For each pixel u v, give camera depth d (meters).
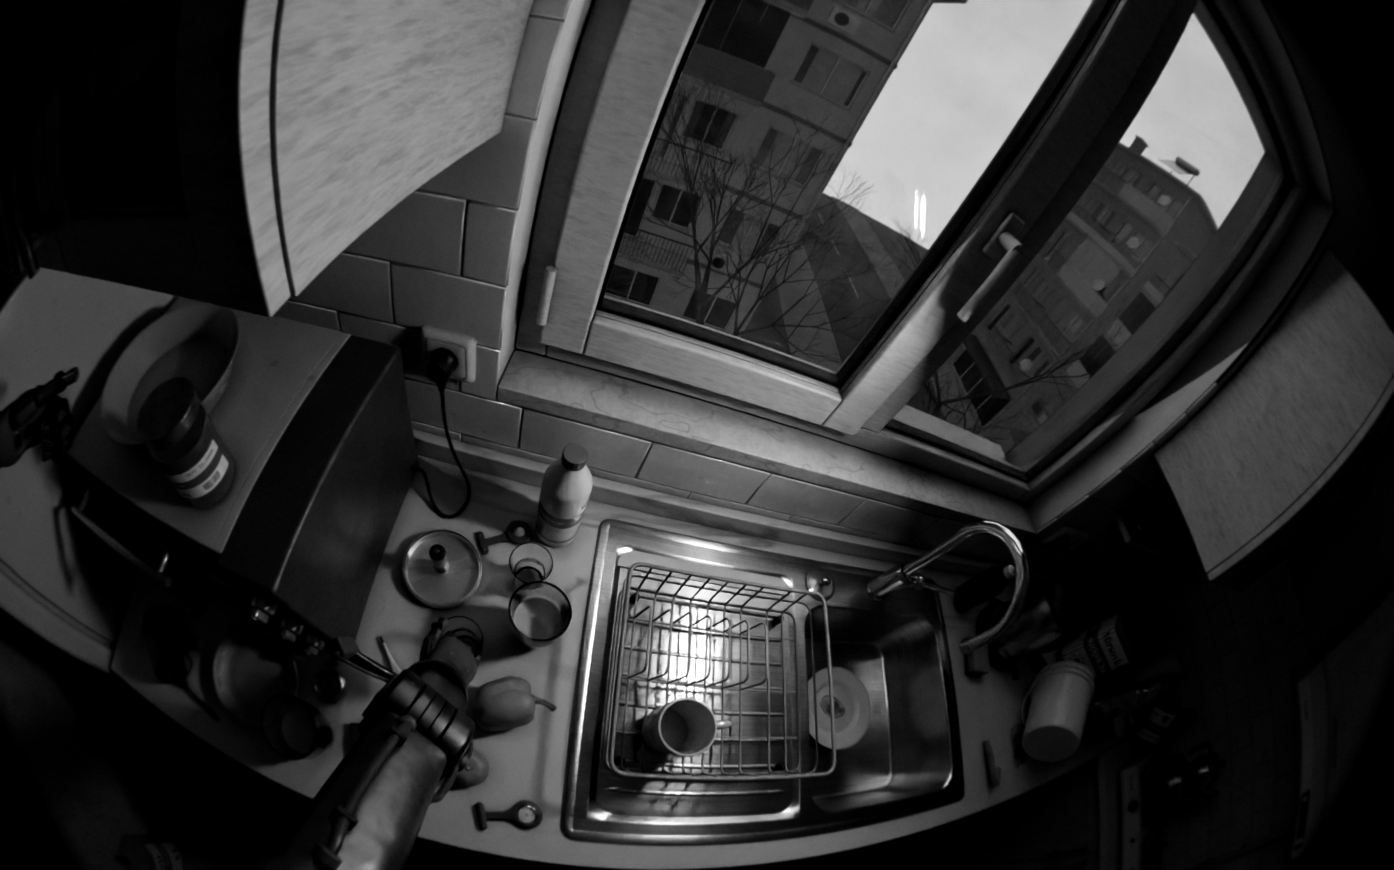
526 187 0.422
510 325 0.598
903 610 0.890
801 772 0.563
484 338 0.557
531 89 0.321
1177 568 1.060
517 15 0.241
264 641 0.437
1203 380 0.519
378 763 0.165
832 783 0.771
